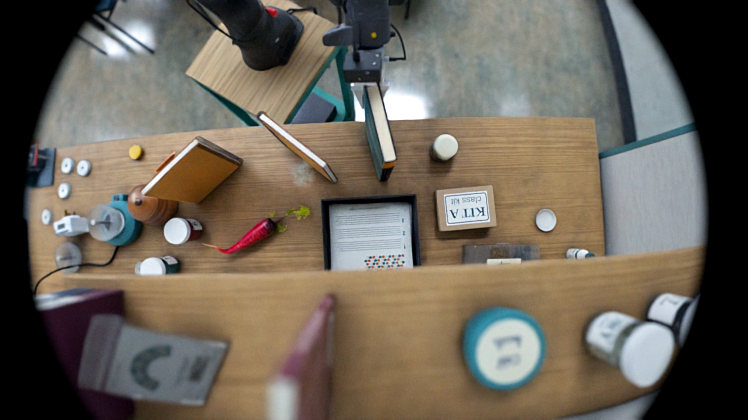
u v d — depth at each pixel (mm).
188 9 1736
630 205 710
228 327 346
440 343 344
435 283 346
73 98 1724
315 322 245
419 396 342
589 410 339
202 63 911
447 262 794
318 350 229
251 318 347
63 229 734
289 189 804
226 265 798
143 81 1721
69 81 1730
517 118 806
